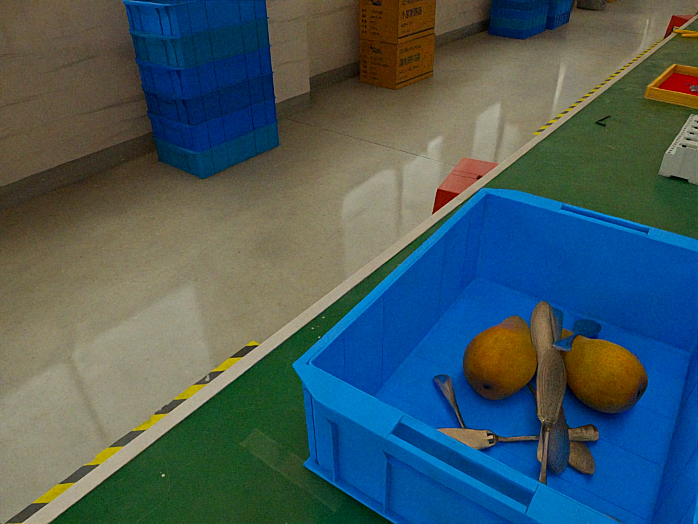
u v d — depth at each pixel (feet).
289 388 1.932
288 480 1.620
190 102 8.313
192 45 7.978
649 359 1.955
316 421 1.495
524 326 1.896
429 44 13.527
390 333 1.779
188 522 1.507
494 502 1.063
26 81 7.928
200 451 1.711
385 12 12.274
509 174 3.388
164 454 1.701
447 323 2.153
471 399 1.822
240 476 1.633
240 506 1.549
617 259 1.968
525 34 17.879
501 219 2.184
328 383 1.323
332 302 2.334
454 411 1.745
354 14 13.328
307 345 2.118
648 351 1.990
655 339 2.026
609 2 24.832
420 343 2.054
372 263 2.577
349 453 1.473
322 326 2.211
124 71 9.135
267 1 10.082
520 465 1.601
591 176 3.350
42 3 7.707
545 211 2.050
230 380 1.962
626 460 1.600
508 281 2.312
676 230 2.790
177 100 8.355
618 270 1.986
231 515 1.525
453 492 1.256
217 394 1.912
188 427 1.791
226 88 8.773
